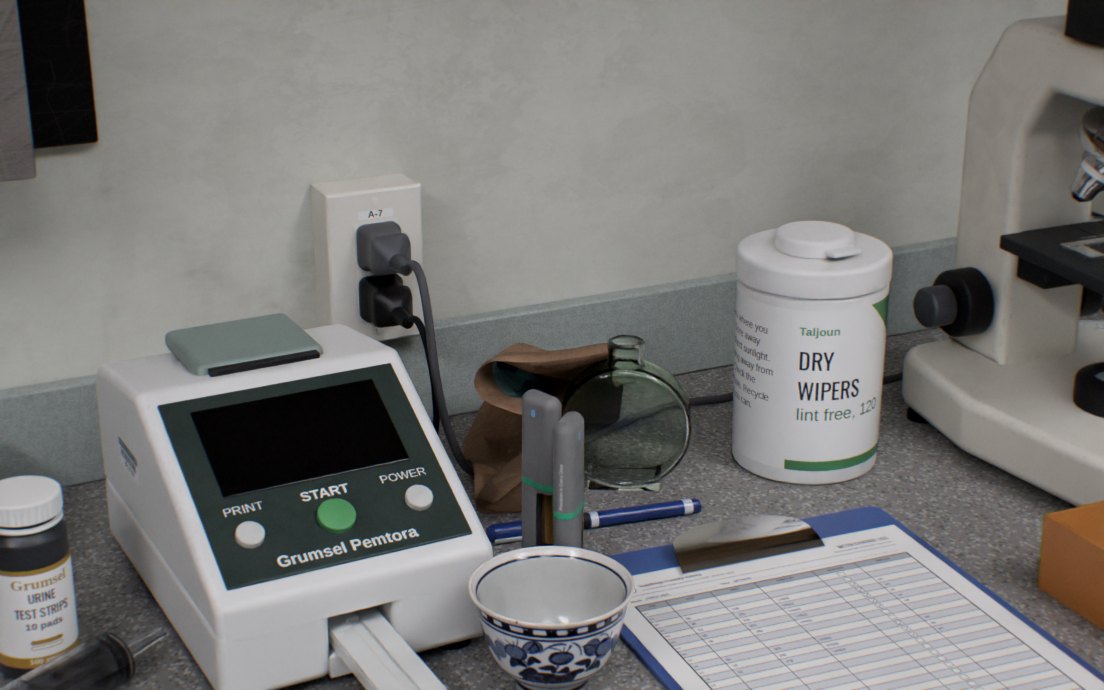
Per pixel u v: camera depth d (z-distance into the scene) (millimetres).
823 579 1129
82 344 1256
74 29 1173
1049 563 1113
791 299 1217
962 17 1480
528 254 1381
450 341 1356
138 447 1065
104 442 1148
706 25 1382
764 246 1256
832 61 1441
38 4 1159
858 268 1212
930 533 1195
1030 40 1250
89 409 1254
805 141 1455
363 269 1276
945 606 1097
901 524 1200
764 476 1272
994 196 1311
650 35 1365
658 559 1155
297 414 1066
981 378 1314
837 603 1100
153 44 1209
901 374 1414
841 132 1467
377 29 1272
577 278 1407
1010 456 1250
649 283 1436
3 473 1243
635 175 1399
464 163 1334
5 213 1205
